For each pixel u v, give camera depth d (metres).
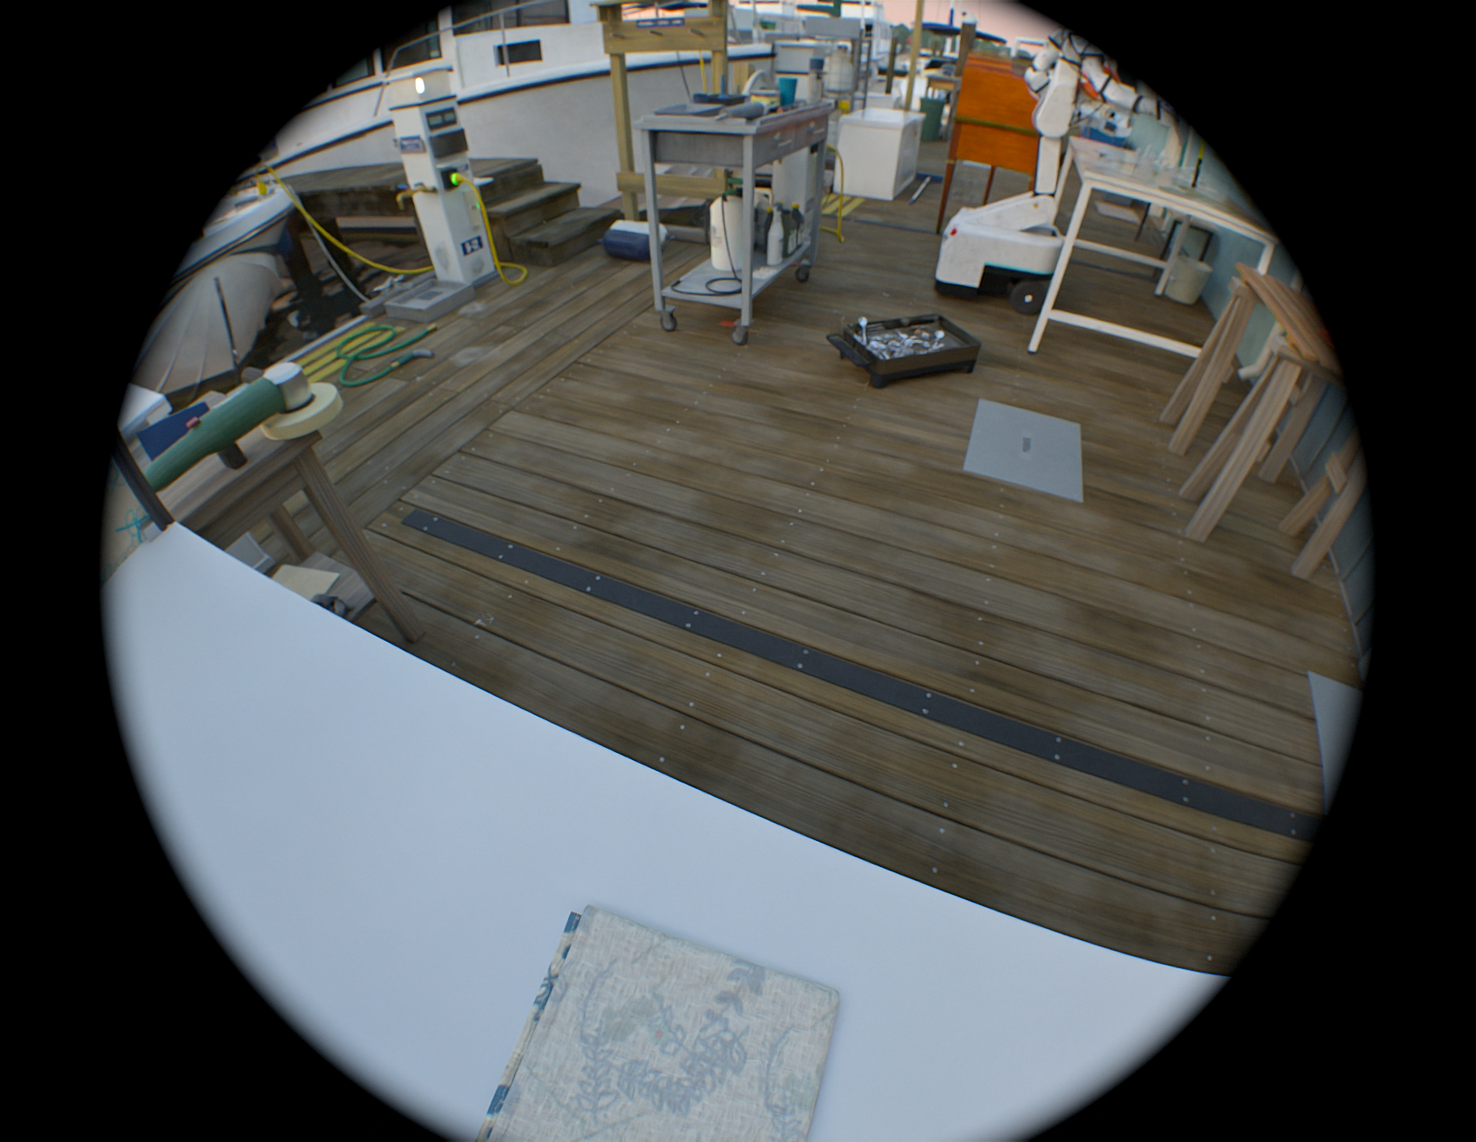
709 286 2.415
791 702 1.249
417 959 0.293
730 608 1.434
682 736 1.192
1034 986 0.286
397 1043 0.260
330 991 0.274
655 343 2.461
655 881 0.330
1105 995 0.279
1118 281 3.276
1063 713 1.228
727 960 0.293
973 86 3.014
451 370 2.314
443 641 1.354
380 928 0.303
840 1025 0.278
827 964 0.299
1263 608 1.436
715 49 2.557
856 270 3.146
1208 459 1.625
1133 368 2.416
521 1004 0.281
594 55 3.501
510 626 1.388
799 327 2.585
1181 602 1.452
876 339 2.283
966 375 2.298
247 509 0.873
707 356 2.375
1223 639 1.363
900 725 1.213
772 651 1.339
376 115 3.786
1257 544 1.619
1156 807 1.071
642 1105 0.247
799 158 3.100
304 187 3.581
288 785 0.360
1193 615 1.420
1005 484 1.793
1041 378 2.304
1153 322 2.832
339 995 0.274
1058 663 1.321
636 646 1.350
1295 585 1.498
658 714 1.227
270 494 0.907
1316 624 1.392
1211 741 1.166
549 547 1.581
